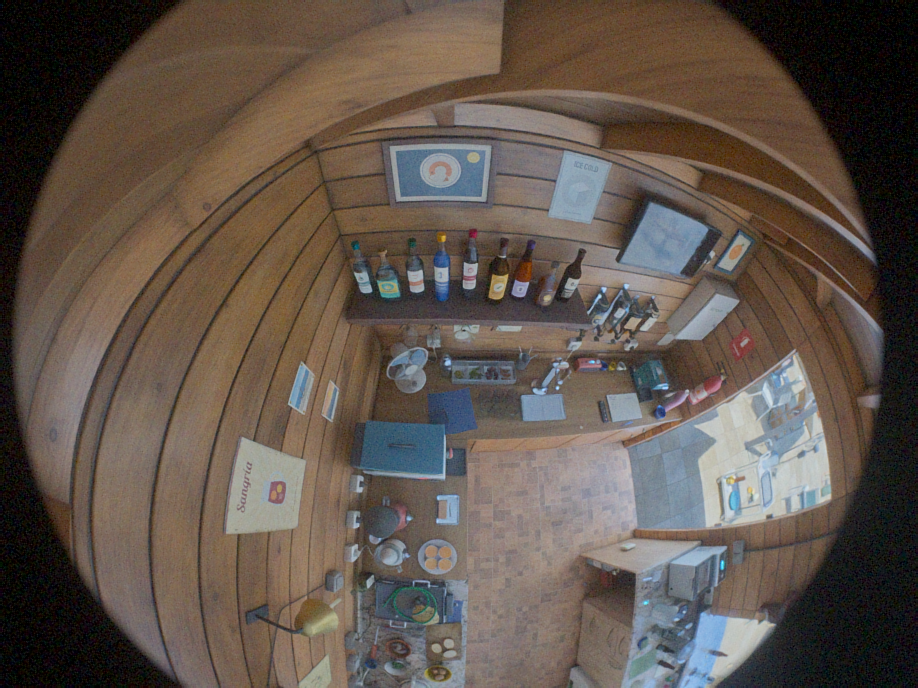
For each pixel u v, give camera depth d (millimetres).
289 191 557
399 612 790
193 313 310
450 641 705
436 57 142
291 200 577
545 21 86
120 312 151
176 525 186
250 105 147
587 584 1385
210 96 74
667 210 643
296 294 681
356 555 865
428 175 742
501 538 1749
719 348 1094
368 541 1064
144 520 124
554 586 1427
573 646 967
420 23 106
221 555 259
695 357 1336
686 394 1235
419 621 754
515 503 1929
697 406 1267
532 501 1930
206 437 325
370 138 621
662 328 1406
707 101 55
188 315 298
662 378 1342
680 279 959
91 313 95
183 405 280
